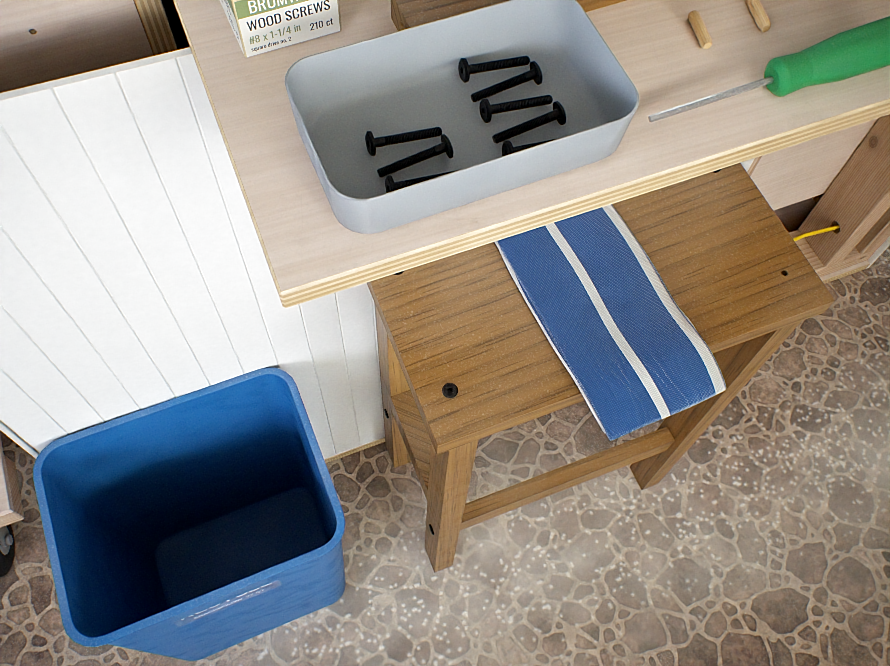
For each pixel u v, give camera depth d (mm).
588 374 777
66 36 644
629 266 835
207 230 749
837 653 1267
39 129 586
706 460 1398
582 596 1291
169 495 1184
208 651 1193
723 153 530
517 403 773
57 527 932
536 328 809
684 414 1131
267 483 1288
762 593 1303
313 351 1024
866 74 563
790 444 1416
